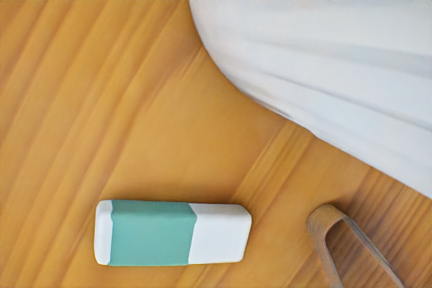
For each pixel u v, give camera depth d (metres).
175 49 0.120
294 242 0.165
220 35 0.097
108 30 0.111
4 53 0.103
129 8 0.111
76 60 0.111
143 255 0.127
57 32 0.106
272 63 0.076
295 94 0.078
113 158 0.125
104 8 0.109
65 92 0.113
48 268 0.130
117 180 0.128
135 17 0.113
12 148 0.113
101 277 0.139
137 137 0.126
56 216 0.125
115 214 0.120
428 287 0.226
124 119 0.122
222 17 0.089
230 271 0.158
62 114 0.115
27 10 0.101
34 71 0.108
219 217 0.133
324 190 0.161
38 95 0.110
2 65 0.104
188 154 0.134
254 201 0.150
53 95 0.112
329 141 0.091
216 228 0.133
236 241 0.138
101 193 0.128
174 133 0.130
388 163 0.062
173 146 0.131
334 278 0.165
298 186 0.155
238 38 0.086
